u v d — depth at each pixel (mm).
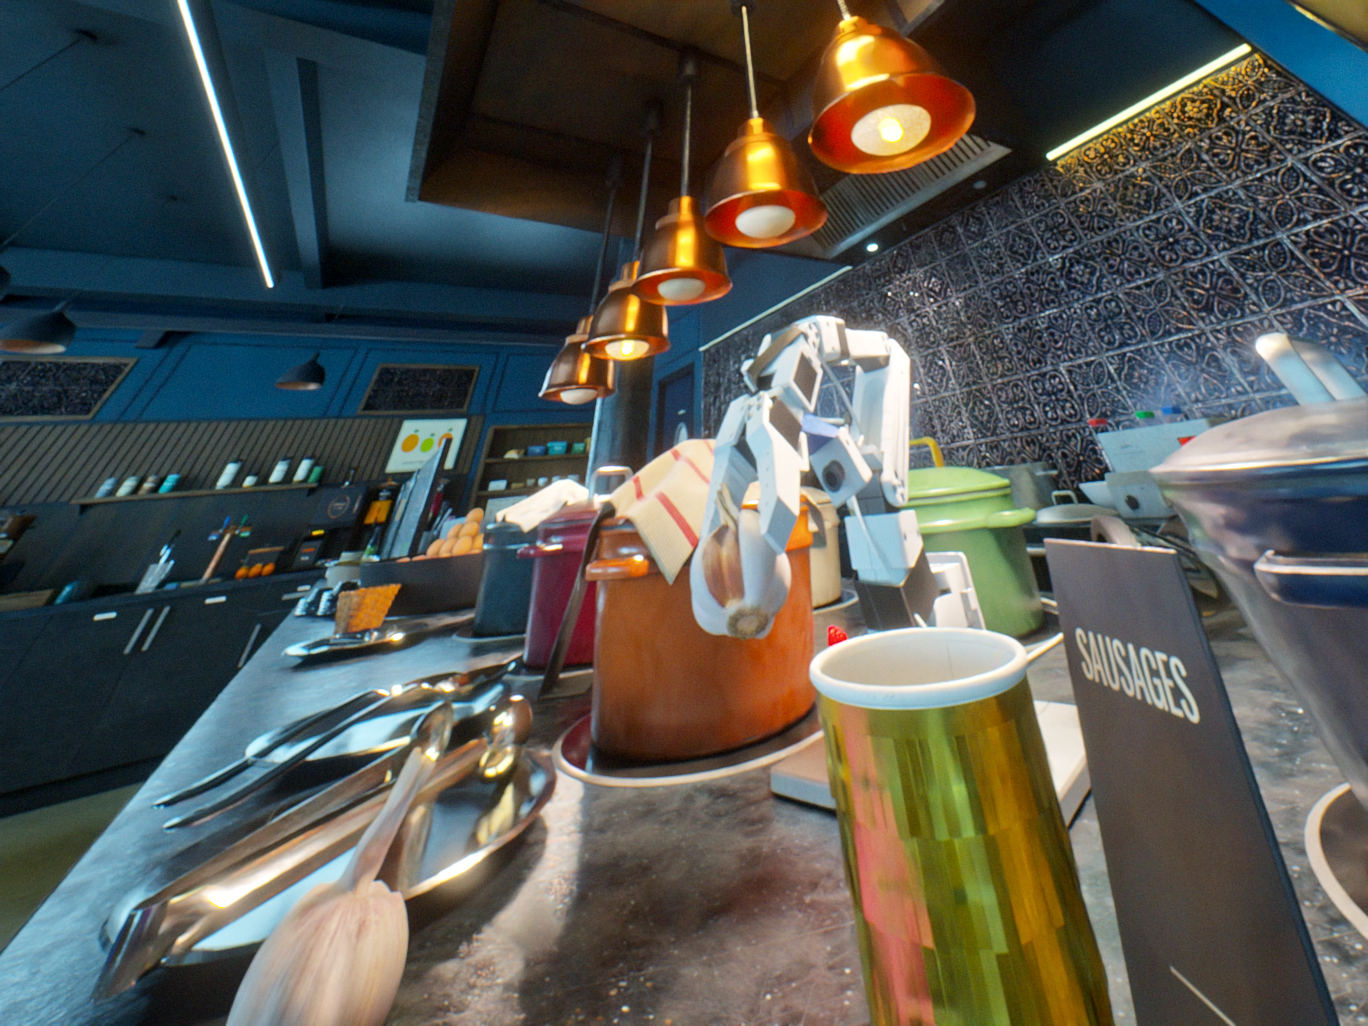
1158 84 2099
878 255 3177
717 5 1606
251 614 3557
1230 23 1882
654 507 427
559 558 645
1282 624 195
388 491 4499
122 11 1957
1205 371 1674
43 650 3091
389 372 5286
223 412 4501
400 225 4102
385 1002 168
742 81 1911
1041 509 1683
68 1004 204
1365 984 156
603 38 1673
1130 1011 156
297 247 4237
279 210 3751
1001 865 114
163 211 3618
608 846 262
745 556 237
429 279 5027
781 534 245
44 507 3731
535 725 429
